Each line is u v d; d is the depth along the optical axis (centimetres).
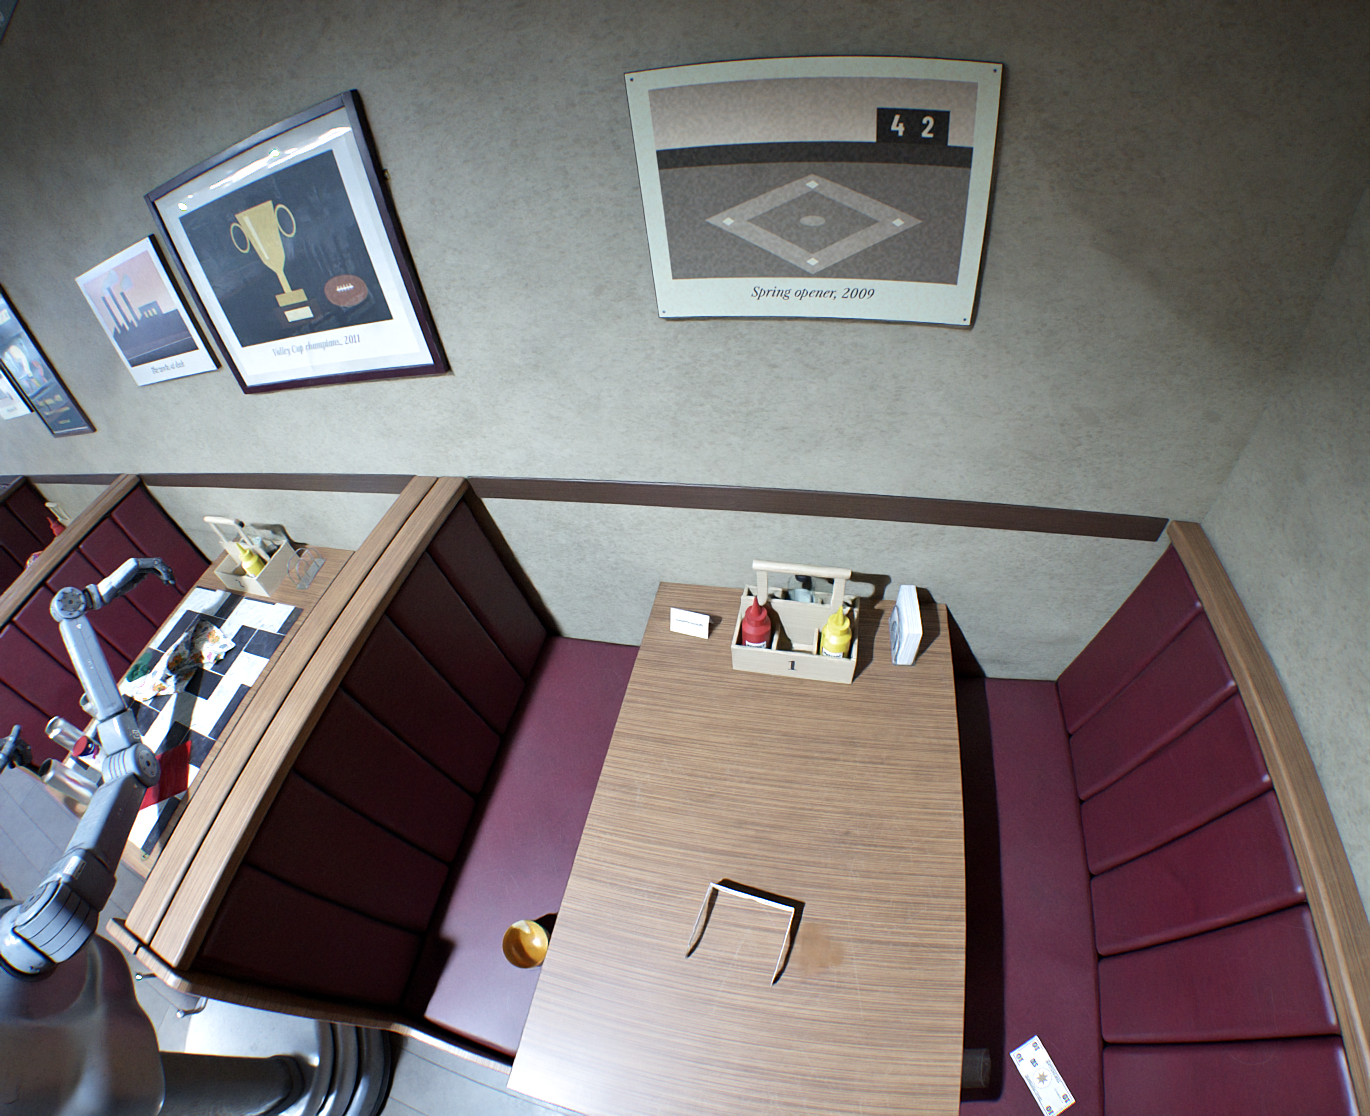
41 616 125.9
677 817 95.6
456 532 123.9
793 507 111.8
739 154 66.5
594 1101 61.8
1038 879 98.4
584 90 64.4
